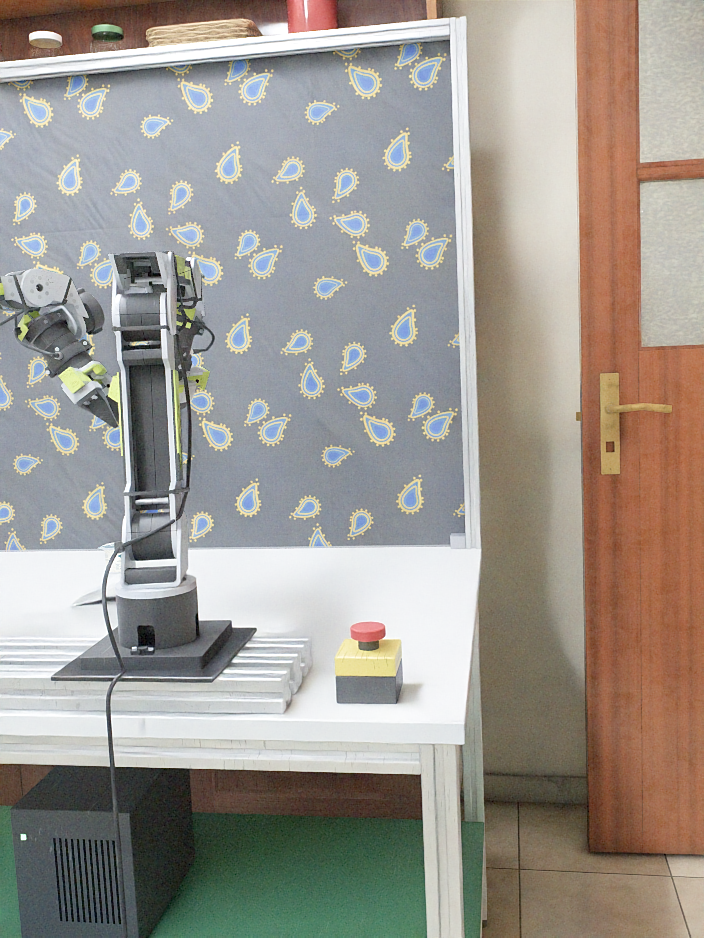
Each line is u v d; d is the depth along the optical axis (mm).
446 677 1105
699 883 2010
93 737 1045
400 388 1826
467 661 1158
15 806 1499
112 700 1039
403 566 1692
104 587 1011
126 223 1870
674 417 2002
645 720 2088
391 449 1843
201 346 1876
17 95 1872
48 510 1969
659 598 2052
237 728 1007
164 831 1606
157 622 1057
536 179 2228
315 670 1150
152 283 1294
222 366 1875
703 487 2012
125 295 1092
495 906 1959
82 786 1560
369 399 1838
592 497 2044
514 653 2374
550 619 2349
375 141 1777
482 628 2380
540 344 2273
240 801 2063
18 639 1204
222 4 2284
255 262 1840
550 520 2319
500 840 2222
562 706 2371
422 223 1782
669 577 2044
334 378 1843
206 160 1830
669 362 1990
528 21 2189
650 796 2107
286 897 1623
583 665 2350
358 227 1801
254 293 1847
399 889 1632
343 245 1810
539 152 2220
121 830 1467
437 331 1802
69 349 1391
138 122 1842
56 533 1973
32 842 1493
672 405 2000
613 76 1936
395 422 1835
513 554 2344
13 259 1915
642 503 2032
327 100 1781
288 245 1826
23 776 2142
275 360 1857
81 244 1889
